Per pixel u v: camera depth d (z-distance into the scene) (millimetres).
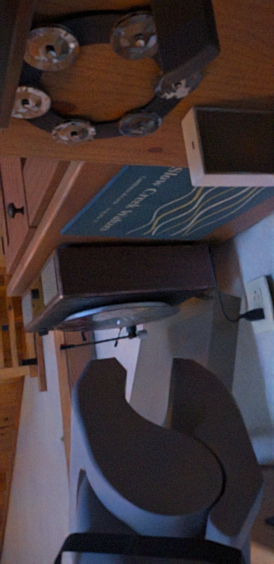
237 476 179
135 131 464
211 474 178
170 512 162
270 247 985
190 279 1019
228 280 1129
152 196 754
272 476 936
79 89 402
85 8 324
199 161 440
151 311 1057
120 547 156
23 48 263
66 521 2740
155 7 320
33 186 918
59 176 784
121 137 484
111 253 961
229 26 360
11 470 4581
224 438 197
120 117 449
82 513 175
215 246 1133
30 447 3718
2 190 1304
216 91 434
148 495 167
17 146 473
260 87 440
